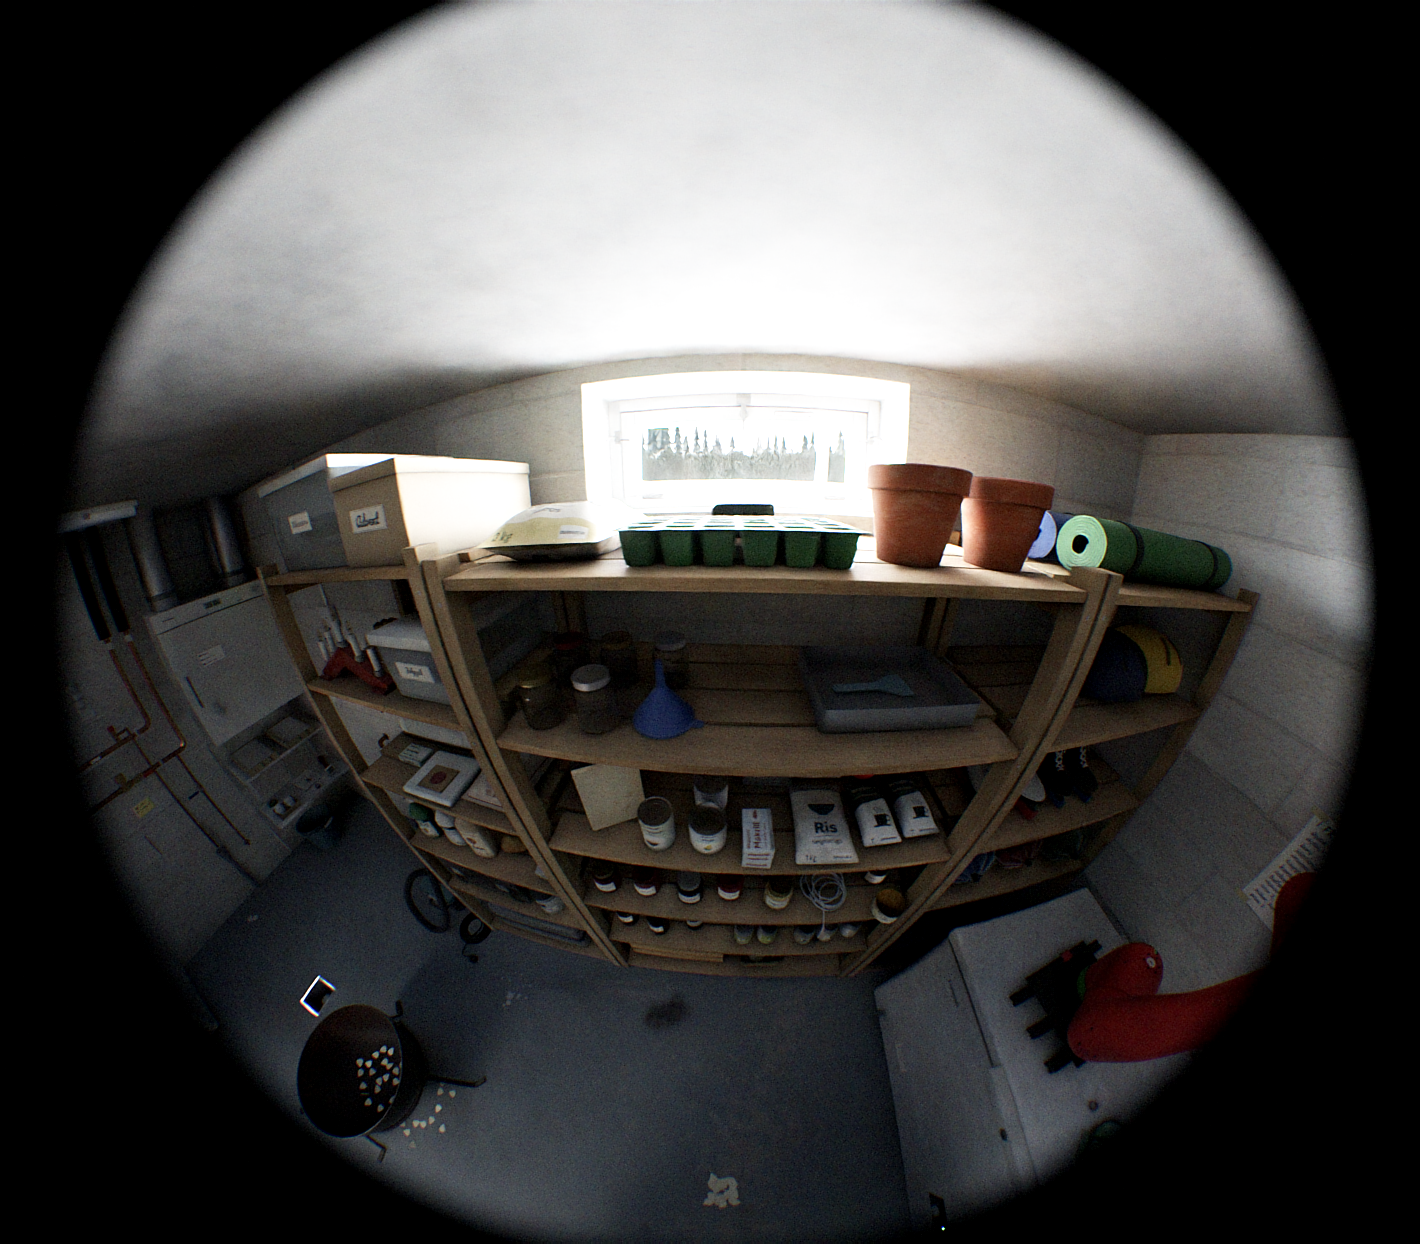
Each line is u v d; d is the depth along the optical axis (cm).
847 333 48.8
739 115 11.4
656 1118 48.4
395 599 86.9
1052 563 51.1
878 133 11.3
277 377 27.8
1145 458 53.4
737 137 13.5
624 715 58.0
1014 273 22.5
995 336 37.9
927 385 59.9
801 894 76.5
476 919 112.0
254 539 90.1
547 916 87.1
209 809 63.1
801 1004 88.3
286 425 45.7
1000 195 13.2
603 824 66.7
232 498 82.4
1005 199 13.4
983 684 62.4
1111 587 30.9
